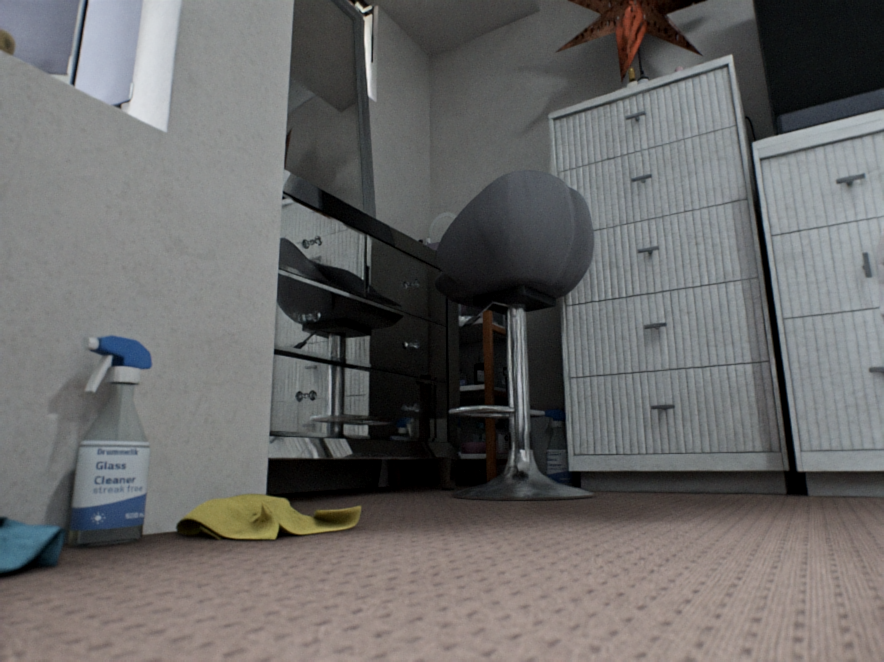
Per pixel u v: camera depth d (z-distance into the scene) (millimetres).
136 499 758
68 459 763
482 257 1612
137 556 644
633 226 1879
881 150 1483
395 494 1771
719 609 400
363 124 2350
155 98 991
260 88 1143
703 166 1794
